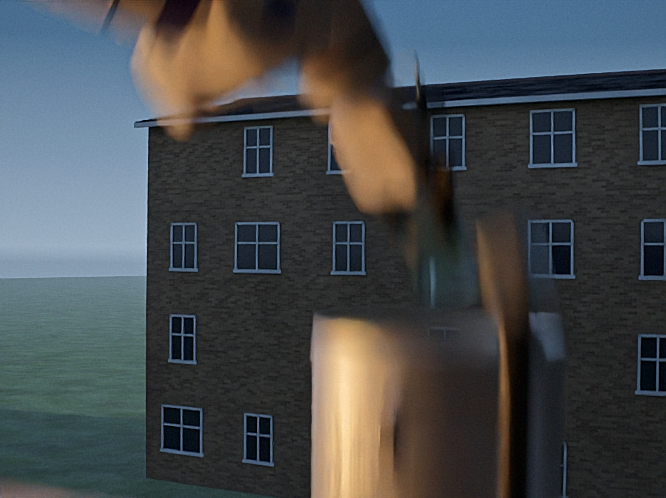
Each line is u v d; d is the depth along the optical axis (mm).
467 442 1006
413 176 1072
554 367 1067
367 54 1034
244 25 818
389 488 1017
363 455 1033
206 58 879
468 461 1006
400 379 1015
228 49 831
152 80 1001
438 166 1069
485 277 577
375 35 1044
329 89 1043
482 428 1009
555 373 1070
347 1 1018
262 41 823
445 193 1085
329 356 1075
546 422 1053
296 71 1059
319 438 1095
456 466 1005
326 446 1078
